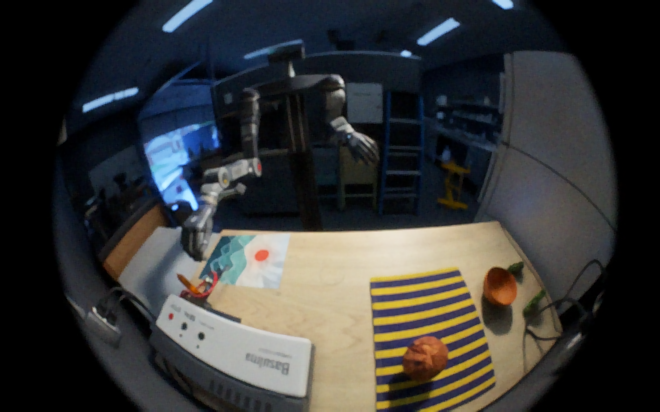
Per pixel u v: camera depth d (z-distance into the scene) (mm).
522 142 311
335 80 613
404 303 302
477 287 285
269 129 1725
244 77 1340
